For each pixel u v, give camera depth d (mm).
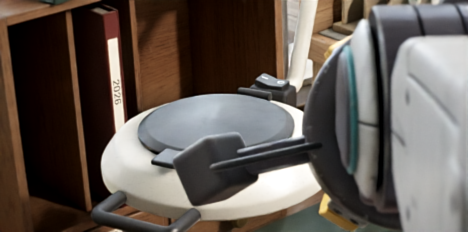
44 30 1208
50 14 1185
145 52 1438
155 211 888
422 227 258
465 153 168
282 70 1354
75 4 1139
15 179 1160
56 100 1233
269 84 1032
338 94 344
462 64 236
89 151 1277
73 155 1238
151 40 1438
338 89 344
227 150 461
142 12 1415
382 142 325
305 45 1075
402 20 330
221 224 1364
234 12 1383
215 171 447
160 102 1478
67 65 1187
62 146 1254
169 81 1477
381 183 332
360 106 327
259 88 1035
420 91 256
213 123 944
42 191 1304
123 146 939
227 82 1438
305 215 1430
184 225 851
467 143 166
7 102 1121
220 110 969
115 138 960
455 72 225
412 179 273
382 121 324
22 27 1250
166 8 1438
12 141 1139
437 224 234
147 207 892
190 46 1482
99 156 1260
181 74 1487
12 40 1281
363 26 338
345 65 337
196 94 1504
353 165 338
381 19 331
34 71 1257
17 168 1152
